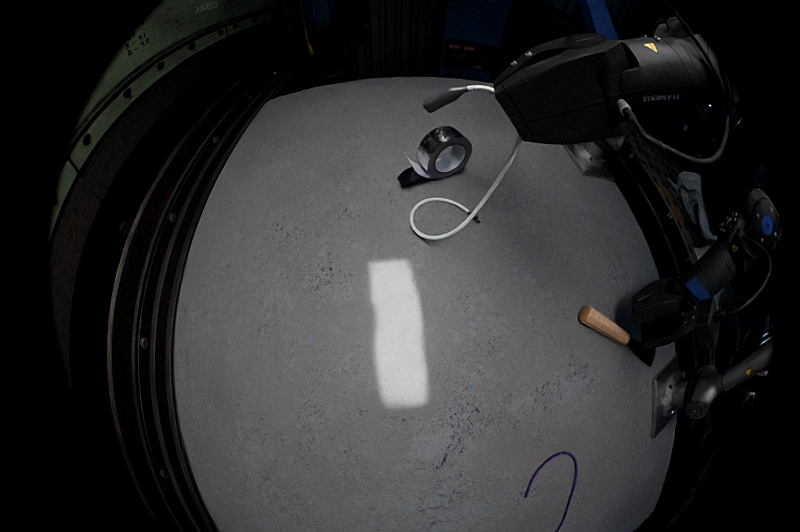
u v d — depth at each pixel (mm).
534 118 141
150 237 285
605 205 408
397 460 214
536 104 127
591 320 271
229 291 288
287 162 405
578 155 459
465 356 273
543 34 1226
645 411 215
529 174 417
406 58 2080
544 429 229
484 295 308
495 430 232
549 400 247
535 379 260
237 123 560
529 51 109
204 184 455
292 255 319
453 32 1309
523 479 196
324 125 462
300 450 207
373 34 1684
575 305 306
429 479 203
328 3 467
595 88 88
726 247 76
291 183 379
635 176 672
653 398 221
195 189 419
